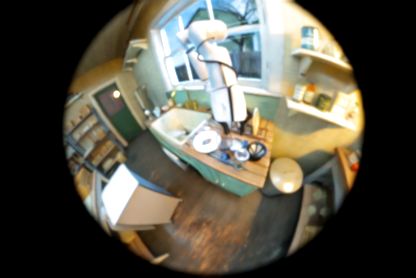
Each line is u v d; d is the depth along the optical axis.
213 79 0.203
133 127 2.412
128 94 1.886
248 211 0.759
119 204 0.273
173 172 1.370
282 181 0.575
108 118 1.556
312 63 0.255
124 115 2.037
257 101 0.679
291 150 0.756
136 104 2.222
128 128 2.248
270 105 0.631
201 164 0.660
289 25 0.186
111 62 1.048
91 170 0.819
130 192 0.368
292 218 0.480
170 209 0.735
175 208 0.878
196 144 0.613
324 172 0.393
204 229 0.643
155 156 1.695
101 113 1.260
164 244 0.414
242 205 0.841
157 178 1.278
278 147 0.847
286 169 0.640
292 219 0.470
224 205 0.885
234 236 0.530
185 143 0.661
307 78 0.337
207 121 0.834
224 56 0.169
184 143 0.657
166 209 0.675
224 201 0.929
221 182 0.773
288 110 0.567
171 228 0.629
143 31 0.618
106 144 1.301
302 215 0.372
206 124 0.800
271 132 0.596
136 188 0.421
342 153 0.234
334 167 0.281
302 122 0.534
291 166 0.645
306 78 0.342
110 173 1.278
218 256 0.329
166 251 0.331
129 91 1.884
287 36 0.247
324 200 0.334
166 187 1.146
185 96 1.135
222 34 0.145
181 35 0.270
